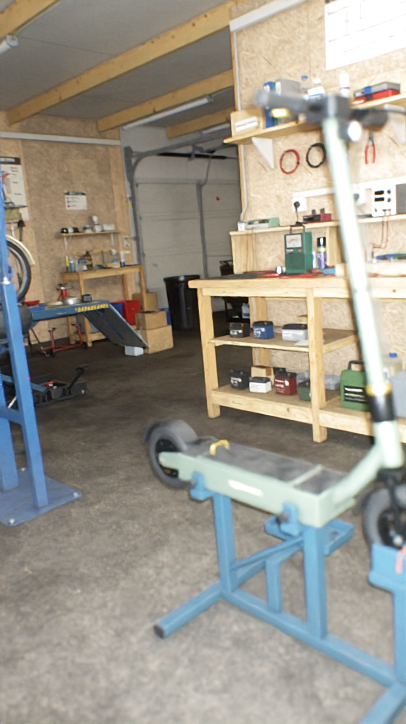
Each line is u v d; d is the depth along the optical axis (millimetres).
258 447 3101
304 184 3530
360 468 1333
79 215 7071
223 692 1444
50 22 4008
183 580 1938
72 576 2018
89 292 7273
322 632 1553
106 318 5086
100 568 2054
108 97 6117
